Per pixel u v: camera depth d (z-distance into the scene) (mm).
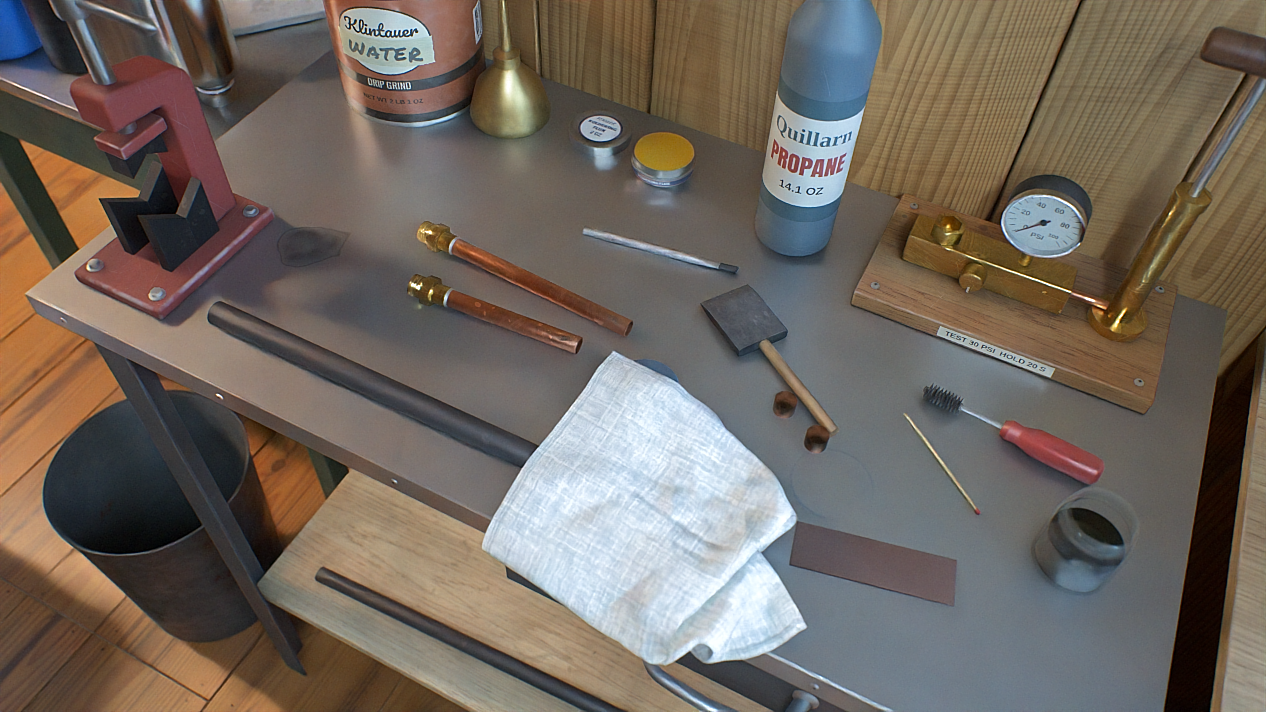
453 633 1299
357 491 1454
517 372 839
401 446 788
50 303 870
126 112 780
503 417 809
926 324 874
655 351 858
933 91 899
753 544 709
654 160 985
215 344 847
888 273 901
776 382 841
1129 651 698
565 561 728
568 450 764
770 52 951
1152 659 695
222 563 1410
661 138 1007
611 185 994
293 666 1526
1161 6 761
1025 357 847
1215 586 1174
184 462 1074
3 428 1807
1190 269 904
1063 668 689
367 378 804
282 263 910
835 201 891
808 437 789
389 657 1297
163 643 1562
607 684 1283
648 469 759
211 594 1445
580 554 728
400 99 1014
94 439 1436
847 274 925
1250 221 847
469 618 1334
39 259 2078
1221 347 883
